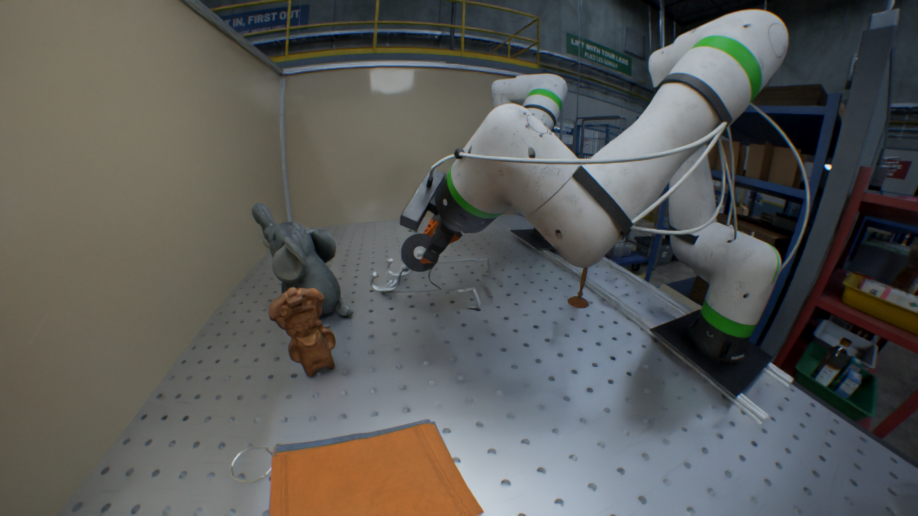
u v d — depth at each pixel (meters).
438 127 1.327
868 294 0.417
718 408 0.341
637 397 0.400
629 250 2.982
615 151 0.295
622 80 7.926
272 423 0.322
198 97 0.439
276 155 1.057
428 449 0.315
